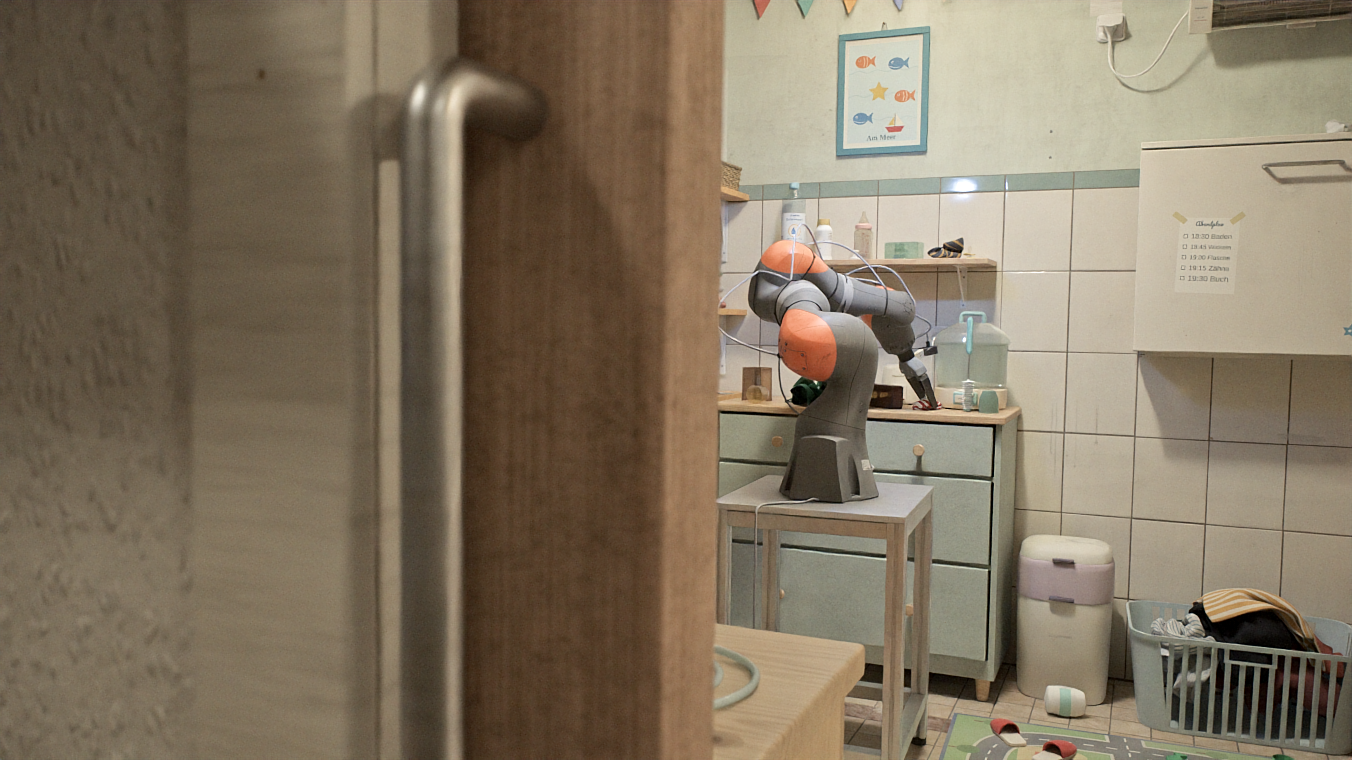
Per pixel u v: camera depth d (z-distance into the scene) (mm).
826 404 2558
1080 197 3279
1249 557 3139
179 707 310
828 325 2522
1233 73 3092
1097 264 3269
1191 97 3140
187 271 300
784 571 3294
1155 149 3039
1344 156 2829
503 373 305
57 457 326
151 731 316
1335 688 2867
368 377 270
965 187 3419
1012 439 3273
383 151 272
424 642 261
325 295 264
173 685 311
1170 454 3213
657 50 280
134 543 314
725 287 3776
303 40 263
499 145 302
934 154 3454
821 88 3596
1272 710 2871
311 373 268
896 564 2334
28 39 322
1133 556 3270
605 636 296
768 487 2700
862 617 3200
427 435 258
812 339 2504
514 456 305
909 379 3213
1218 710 3045
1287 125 3043
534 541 304
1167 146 3002
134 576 315
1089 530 3318
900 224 3511
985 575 3044
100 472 319
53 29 317
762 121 3688
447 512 260
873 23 3513
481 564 312
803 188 3640
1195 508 3192
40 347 327
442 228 256
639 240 285
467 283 309
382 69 270
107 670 322
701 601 313
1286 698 2765
